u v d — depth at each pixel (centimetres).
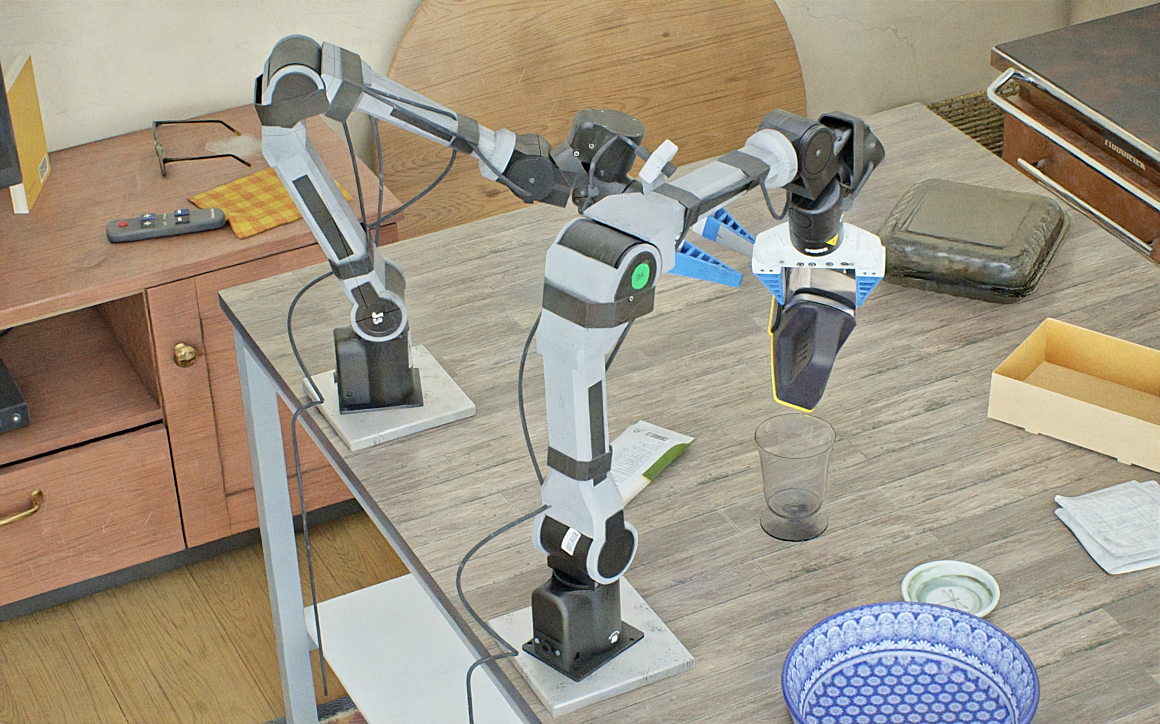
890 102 443.5
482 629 239.4
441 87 389.3
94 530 356.6
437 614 324.3
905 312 287.1
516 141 258.9
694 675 232.0
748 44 410.7
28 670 354.4
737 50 410.2
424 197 392.8
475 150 255.7
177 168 366.1
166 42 373.2
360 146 397.6
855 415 268.9
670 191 219.5
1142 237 323.3
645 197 218.7
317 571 371.9
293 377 280.5
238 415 359.2
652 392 274.6
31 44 363.4
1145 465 257.3
